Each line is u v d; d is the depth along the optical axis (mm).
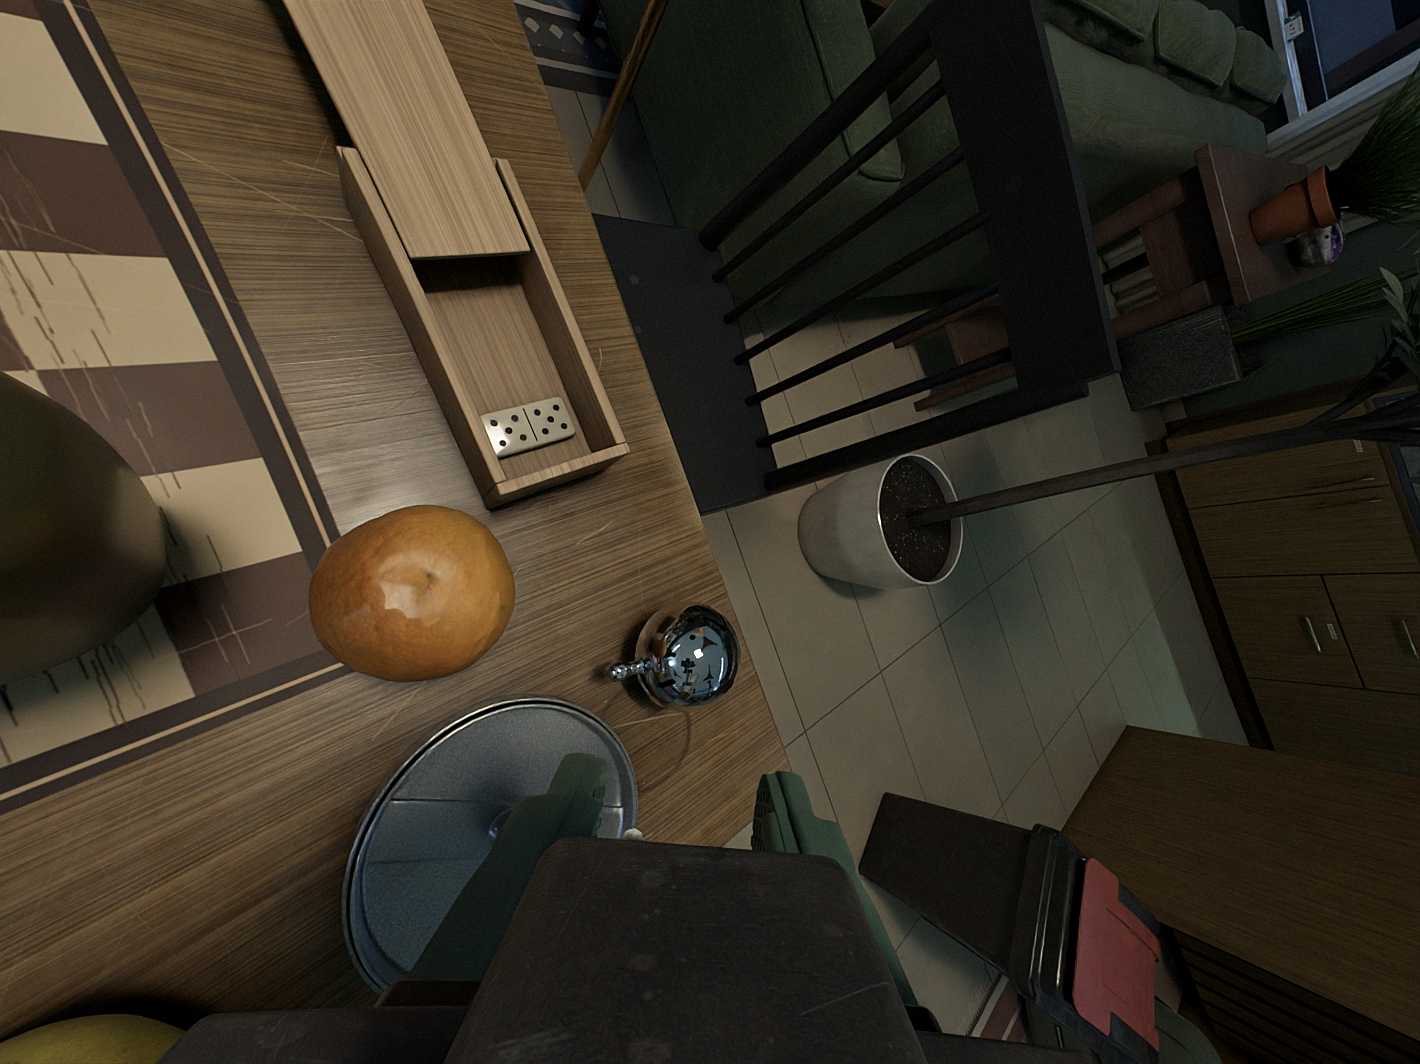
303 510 237
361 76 243
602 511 315
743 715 347
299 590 232
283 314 245
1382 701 2464
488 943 75
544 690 281
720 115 899
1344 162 1067
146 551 155
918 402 1724
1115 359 441
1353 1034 1630
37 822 190
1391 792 1641
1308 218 1096
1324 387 2585
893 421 1667
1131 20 866
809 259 642
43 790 191
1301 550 2478
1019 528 1994
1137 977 996
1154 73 1025
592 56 1238
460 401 241
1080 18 797
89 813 196
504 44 327
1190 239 1134
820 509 1276
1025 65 454
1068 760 1928
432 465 268
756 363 1383
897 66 527
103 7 233
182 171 236
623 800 284
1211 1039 1930
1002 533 1922
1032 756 1805
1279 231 1131
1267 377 2703
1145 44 976
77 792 195
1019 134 470
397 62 253
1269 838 1597
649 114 1043
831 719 1337
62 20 226
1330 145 2261
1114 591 2359
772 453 770
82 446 119
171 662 209
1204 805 1753
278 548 230
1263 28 2443
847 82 751
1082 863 1007
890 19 806
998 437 2011
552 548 295
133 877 199
